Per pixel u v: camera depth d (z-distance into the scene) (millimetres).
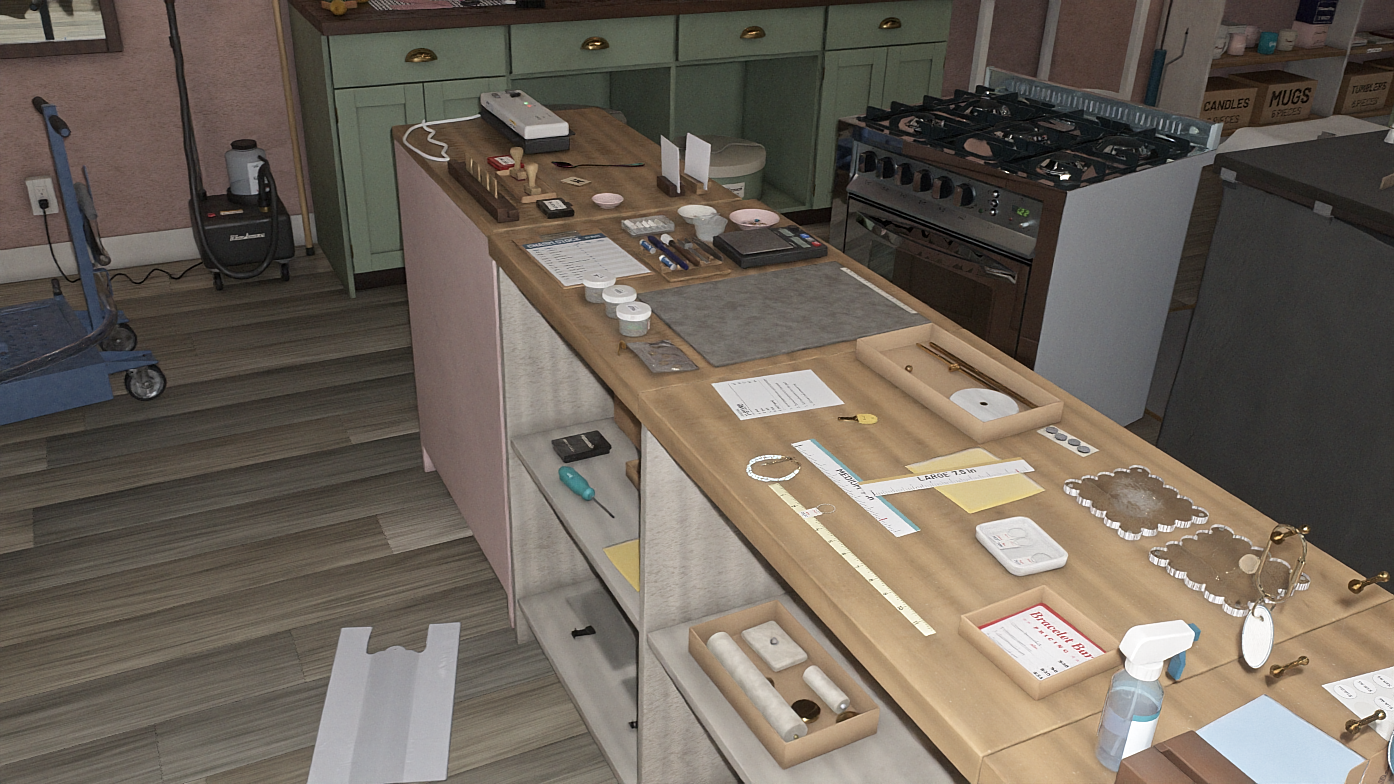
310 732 2252
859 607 1189
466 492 2687
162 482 3001
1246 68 6302
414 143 2564
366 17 3672
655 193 2315
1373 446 2475
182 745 2212
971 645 1142
